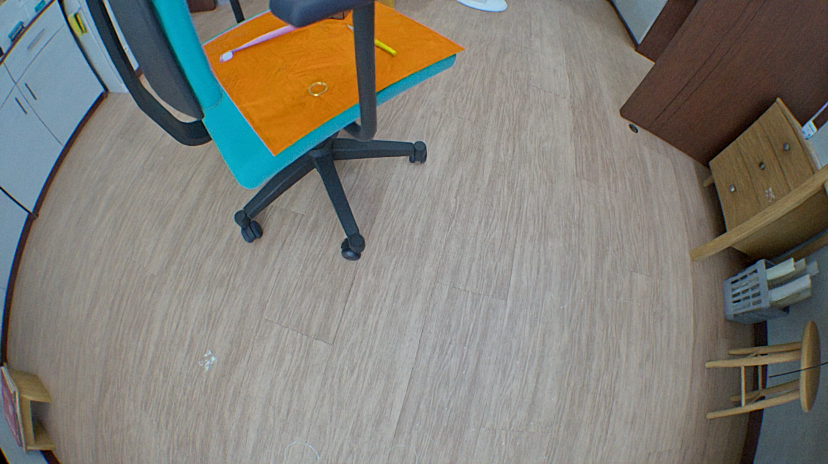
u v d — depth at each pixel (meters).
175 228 0.666
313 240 0.725
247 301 0.631
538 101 1.082
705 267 0.882
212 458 0.435
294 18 0.158
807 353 0.298
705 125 0.962
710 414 0.607
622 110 1.132
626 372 0.680
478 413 0.604
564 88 1.159
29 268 0.390
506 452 0.566
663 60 0.828
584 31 1.521
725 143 0.973
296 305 0.651
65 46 0.384
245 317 0.614
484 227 0.810
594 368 0.678
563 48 1.337
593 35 1.524
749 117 0.787
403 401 0.597
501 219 0.828
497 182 0.880
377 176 0.830
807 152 0.437
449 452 0.555
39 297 0.382
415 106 0.968
